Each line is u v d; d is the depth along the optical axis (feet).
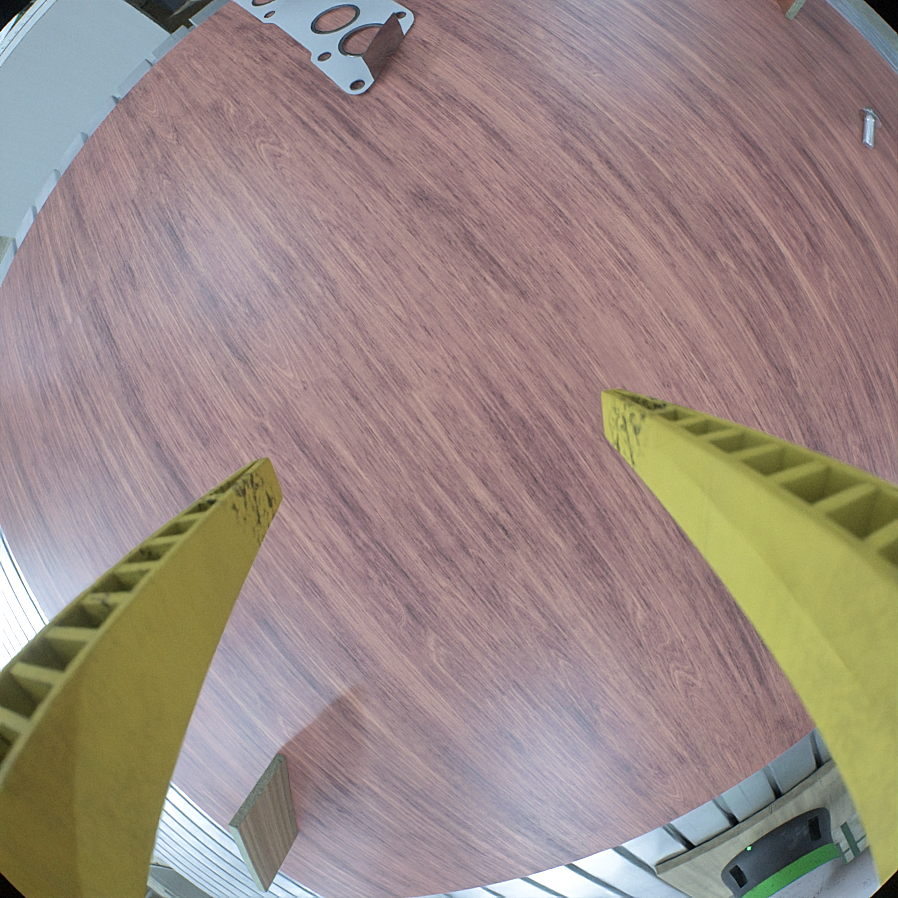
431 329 0.826
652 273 0.752
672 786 0.896
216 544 0.241
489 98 0.738
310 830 1.106
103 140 0.871
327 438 0.884
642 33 0.645
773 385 0.742
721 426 0.220
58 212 0.928
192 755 1.129
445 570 0.887
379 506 0.888
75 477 1.023
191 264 0.877
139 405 0.947
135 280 0.906
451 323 0.820
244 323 0.877
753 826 0.836
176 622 0.183
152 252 0.889
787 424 0.747
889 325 0.657
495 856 1.015
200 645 0.196
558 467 0.829
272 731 1.033
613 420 0.322
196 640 0.194
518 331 0.805
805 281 0.694
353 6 0.712
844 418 0.718
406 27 0.713
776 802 0.854
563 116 0.724
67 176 0.907
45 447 1.037
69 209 0.918
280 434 0.897
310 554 0.926
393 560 0.900
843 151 0.597
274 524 0.929
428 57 0.735
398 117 0.769
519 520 0.853
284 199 0.827
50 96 0.902
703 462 0.196
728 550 0.180
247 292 0.867
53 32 0.516
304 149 0.805
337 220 0.820
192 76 0.805
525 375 0.814
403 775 0.992
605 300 0.774
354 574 0.917
